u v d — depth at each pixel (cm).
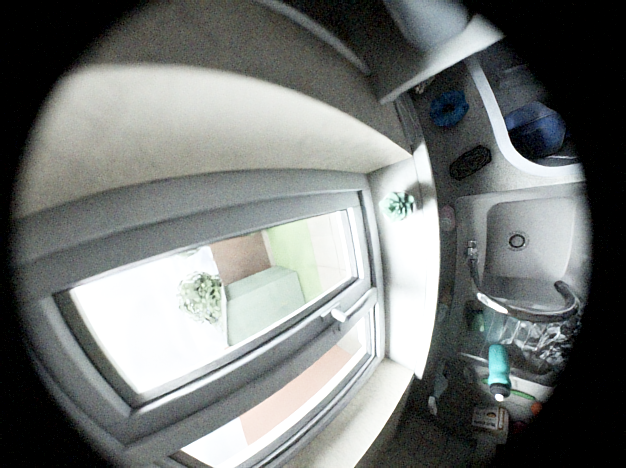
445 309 39.2
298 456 24.6
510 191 23.4
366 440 25.3
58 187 5.6
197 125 8.7
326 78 10.7
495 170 25.4
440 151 36.6
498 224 35.1
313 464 22.0
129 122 5.5
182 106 6.5
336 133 15.5
